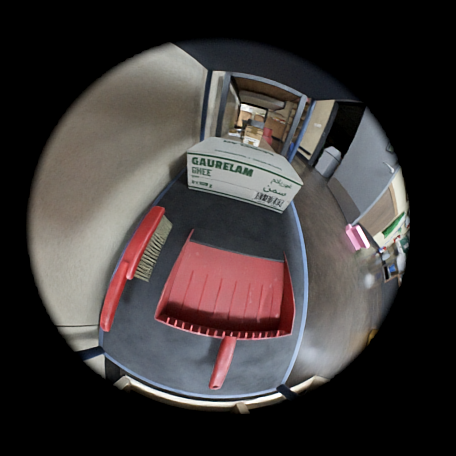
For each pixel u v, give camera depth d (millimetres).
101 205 145
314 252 497
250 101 771
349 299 290
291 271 233
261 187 289
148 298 164
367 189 415
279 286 206
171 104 188
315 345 172
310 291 365
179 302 170
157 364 73
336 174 1045
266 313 171
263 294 195
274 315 167
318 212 737
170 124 250
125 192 209
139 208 284
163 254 223
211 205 320
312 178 1270
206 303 177
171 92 147
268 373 70
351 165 647
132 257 150
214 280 205
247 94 561
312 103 140
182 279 197
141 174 244
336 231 651
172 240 245
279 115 2916
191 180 323
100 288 141
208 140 320
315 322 261
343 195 889
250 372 80
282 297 191
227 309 174
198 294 185
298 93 206
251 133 650
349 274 410
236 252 242
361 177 490
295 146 360
